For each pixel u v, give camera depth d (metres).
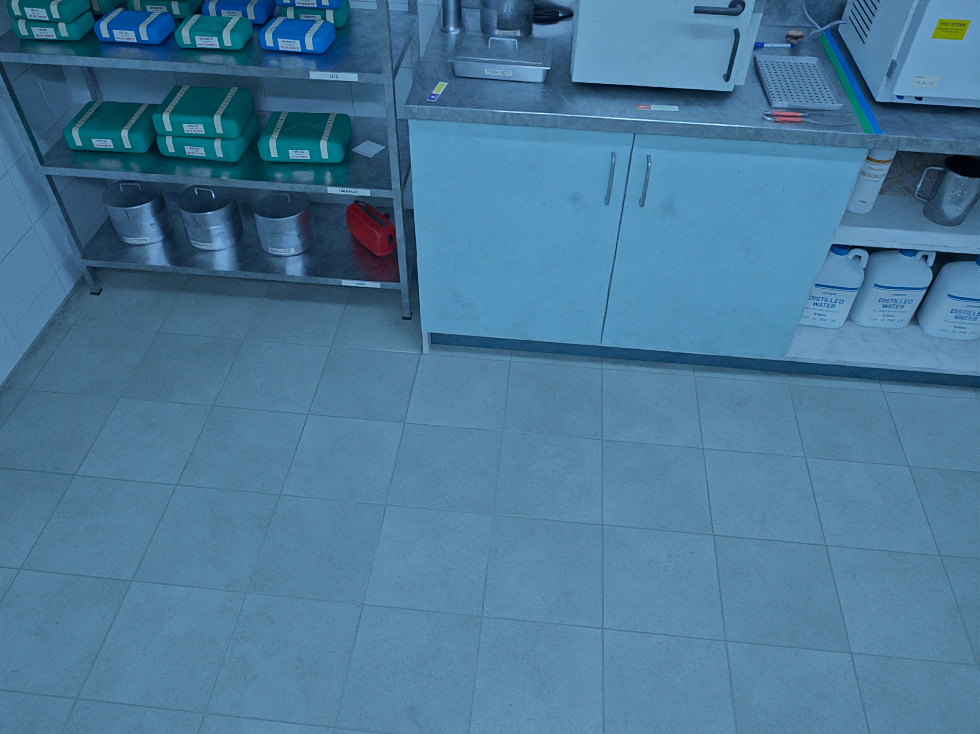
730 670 1.843
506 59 1.977
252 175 2.367
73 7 2.128
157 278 2.828
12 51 2.130
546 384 2.486
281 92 2.603
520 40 2.060
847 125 1.859
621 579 2.006
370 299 2.763
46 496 2.157
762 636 1.903
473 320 2.422
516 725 1.747
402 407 2.408
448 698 1.786
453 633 1.896
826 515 2.153
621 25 1.839
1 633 1.877
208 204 2.599
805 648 1.884
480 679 1.818
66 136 2.407
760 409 2.426
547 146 1.972
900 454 2.308
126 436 2.311
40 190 2.562
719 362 2.538
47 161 2.406
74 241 2.590
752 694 1.803
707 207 2.051
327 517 2.124
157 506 2.140
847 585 2.003
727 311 2.295
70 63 2.131
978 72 1.787
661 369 2.542
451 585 1.987
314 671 1.825
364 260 2.662
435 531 2.098
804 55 2.142
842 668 1.850
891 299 2.430
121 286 2.793
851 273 2.362
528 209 2.111
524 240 2.186
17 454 2.257
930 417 2.412
